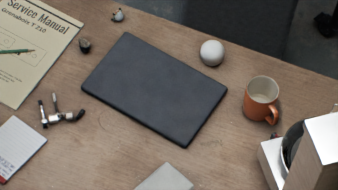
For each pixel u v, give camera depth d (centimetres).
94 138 215.2
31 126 214.8
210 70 226.9
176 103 219.4
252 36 291.1
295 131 210.5
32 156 211.5
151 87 220.6
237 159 216.7
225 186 213.2
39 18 227.7
